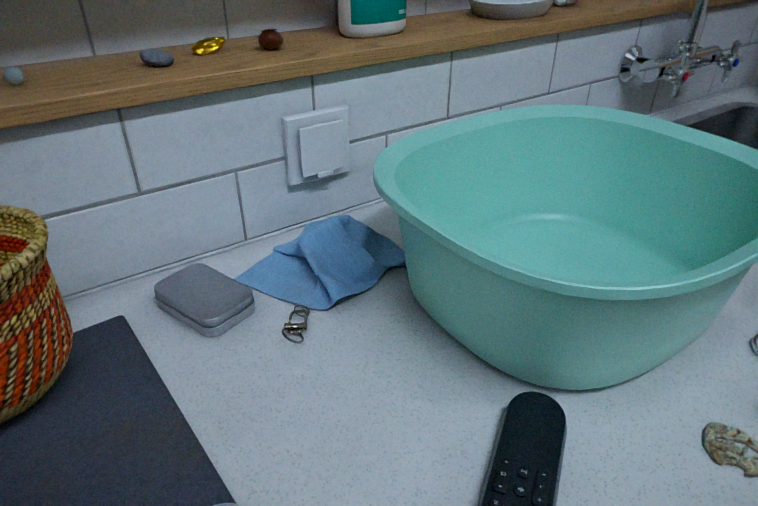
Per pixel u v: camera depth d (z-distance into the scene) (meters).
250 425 0.418
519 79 0.778
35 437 0.403
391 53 0.622
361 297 0.553
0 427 0.411
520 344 0.419
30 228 0.414
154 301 0.548
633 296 0.341
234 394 0.444
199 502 0.359
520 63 0.764
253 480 0.378
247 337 0.502
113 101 0.482
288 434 0.411
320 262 0.575
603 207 0.654
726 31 1.039
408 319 0.523
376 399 0.439
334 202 0.688
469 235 0.641
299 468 0.386
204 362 0.475
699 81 1.066
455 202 0.616
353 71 0.619
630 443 0.403
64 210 0.511
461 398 0.440
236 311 0.510
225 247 0.626
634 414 0.426
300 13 0.689
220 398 0.440
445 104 0.720
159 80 0.501
